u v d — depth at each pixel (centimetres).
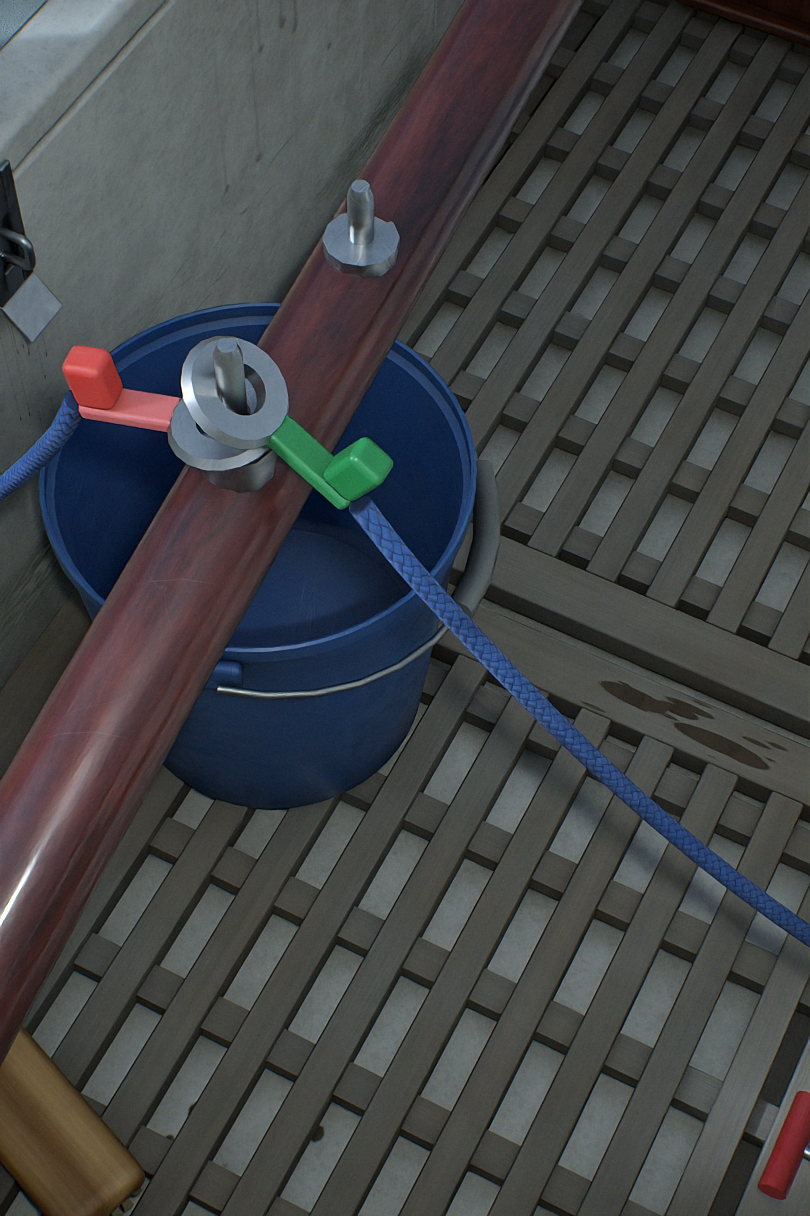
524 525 132.9
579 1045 111.8
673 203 149.0
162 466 118.6
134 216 118.1
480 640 65.8
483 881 121.1
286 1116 109.2
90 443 111.2
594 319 142.3
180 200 123.1
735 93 155.9
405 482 117.6
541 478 138.5
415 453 114.9
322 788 118.1
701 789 121.0
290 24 127.5
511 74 67.8
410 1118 110.0
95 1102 110.2
